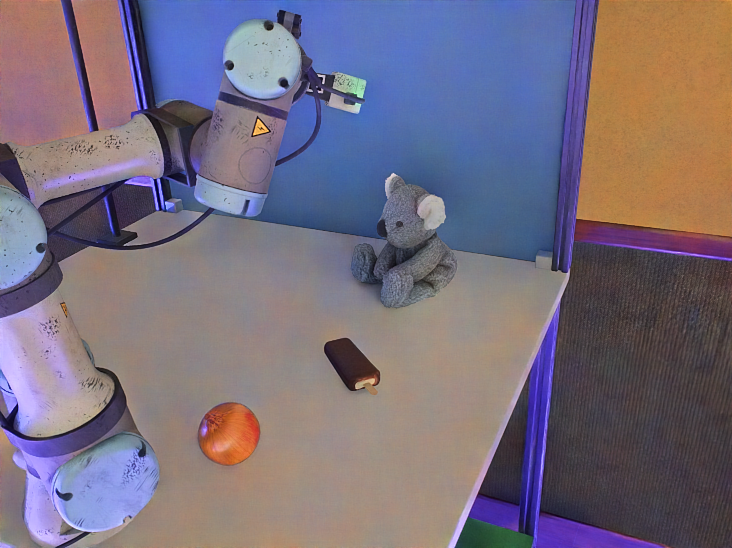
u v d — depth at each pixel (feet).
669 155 4.098
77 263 4.559
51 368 1.803
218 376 3.323
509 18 3.766
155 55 4.878
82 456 1.890
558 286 4.006
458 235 4.459
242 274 4.313
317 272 4.296
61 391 1.841
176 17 4.671
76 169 1.996
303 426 2.961
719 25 3.717
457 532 2.457
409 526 2.442
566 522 5.573
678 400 4.741
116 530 2.462
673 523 5.181
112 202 4.735
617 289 4.583
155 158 2.116
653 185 4.208
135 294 4.127
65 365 1.829
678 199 4.183
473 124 4.104
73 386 1.862
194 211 5.829
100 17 5.378
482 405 3.041
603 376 4.900
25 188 1.870
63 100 5.907
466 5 3.834
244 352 3.505
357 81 2.406
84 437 1.875
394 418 2.985
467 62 3.965
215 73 4.728
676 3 3.756
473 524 5.184
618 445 5.090
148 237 4.910
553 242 4.204
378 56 4.177
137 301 4.046
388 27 4.075
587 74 3.627
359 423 2.964
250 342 3.589
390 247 4.079
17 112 6.198
